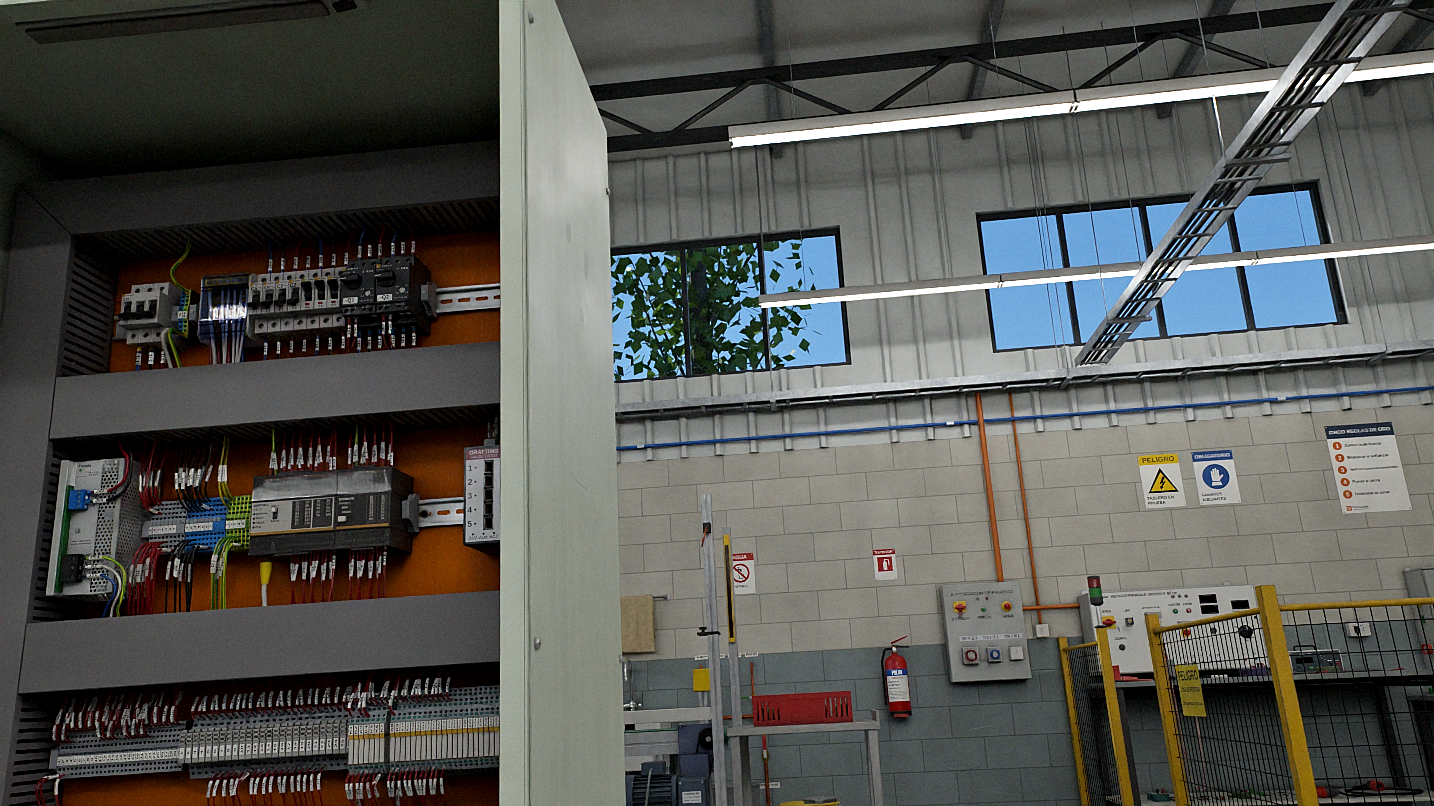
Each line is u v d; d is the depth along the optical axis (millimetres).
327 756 1316
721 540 7616
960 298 7891
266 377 1389
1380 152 7843
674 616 7513
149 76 1393
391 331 1453
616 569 1376
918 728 7157
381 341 1452
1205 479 7377
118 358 1532
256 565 1432
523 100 1091
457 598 1288
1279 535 7236
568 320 1208
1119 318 6513
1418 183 7725
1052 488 7469
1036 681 7156
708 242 8271
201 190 1470
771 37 6826
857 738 7181
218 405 1385
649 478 7787
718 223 8248
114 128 1507
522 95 1091
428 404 1356
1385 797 6220
